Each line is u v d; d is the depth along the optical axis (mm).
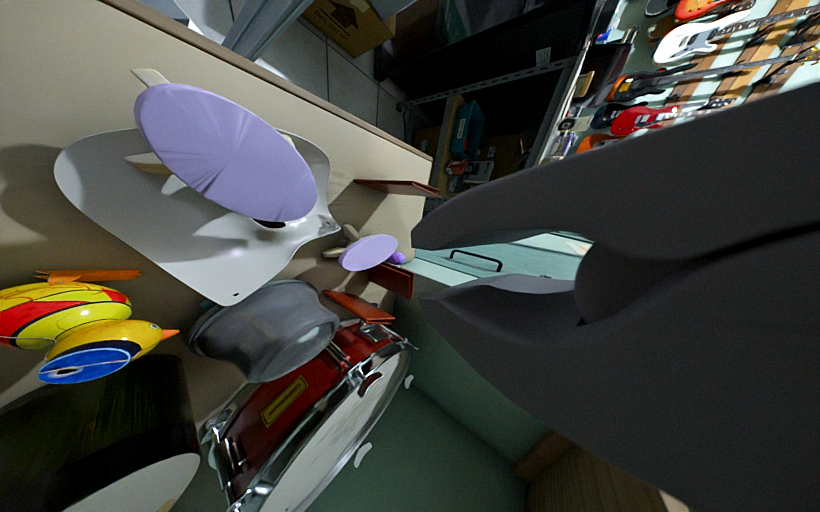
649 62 1833
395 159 281
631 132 1830
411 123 1276
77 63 88
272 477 157
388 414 446
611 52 783
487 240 73
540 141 770
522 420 337
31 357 106
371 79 938
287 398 202
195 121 74
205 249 138
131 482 84
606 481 210
